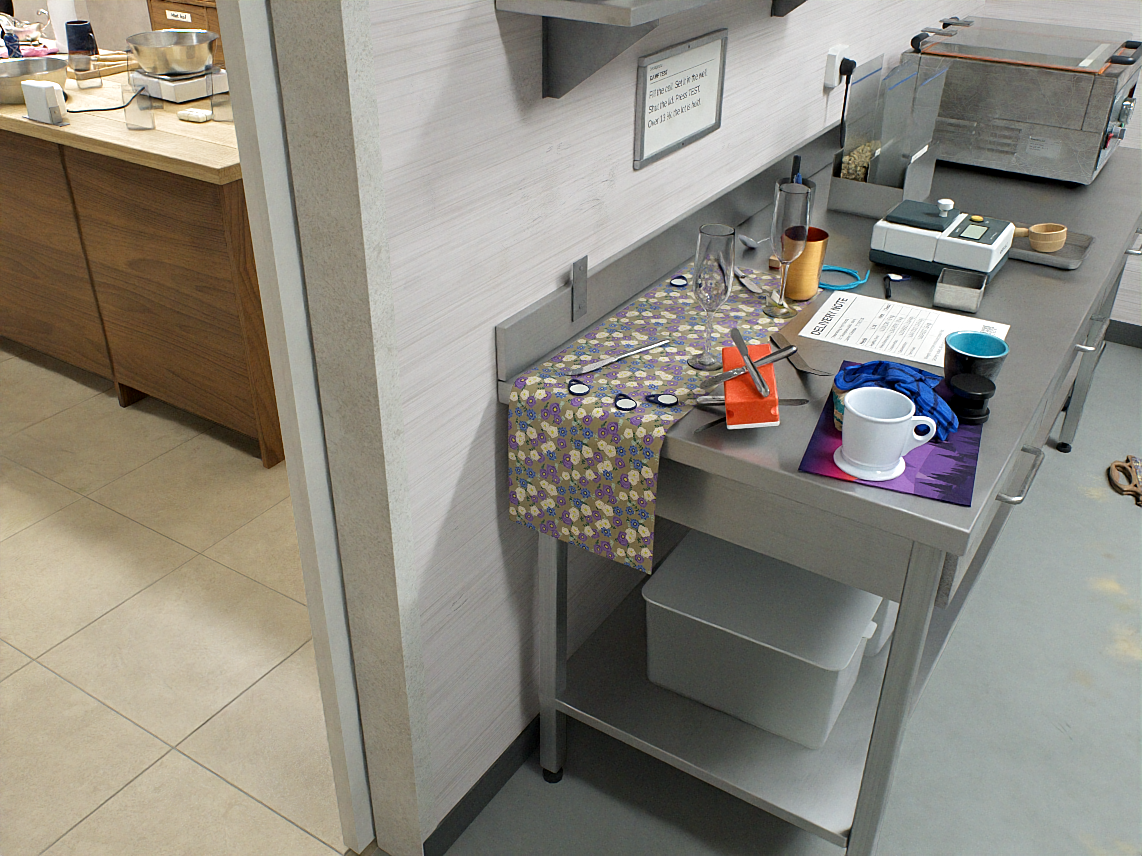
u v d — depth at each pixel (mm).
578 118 1575
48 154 2866
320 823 1928
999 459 1405
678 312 1796
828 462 1390
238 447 3036
